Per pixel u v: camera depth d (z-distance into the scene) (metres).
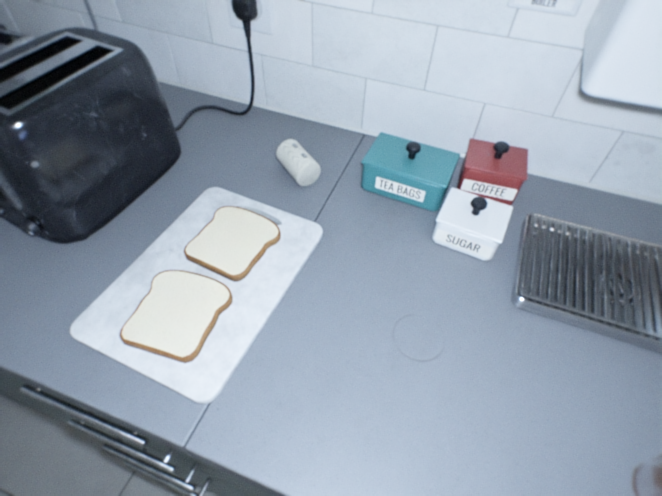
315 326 0.544
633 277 0.572
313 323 0.547
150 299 0.537
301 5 0.686
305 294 0.575
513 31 0.603
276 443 0.454
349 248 0.628
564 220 0.673
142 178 0.671
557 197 0.706
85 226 0.610
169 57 0.862
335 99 0.787
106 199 0.621
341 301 0.569
